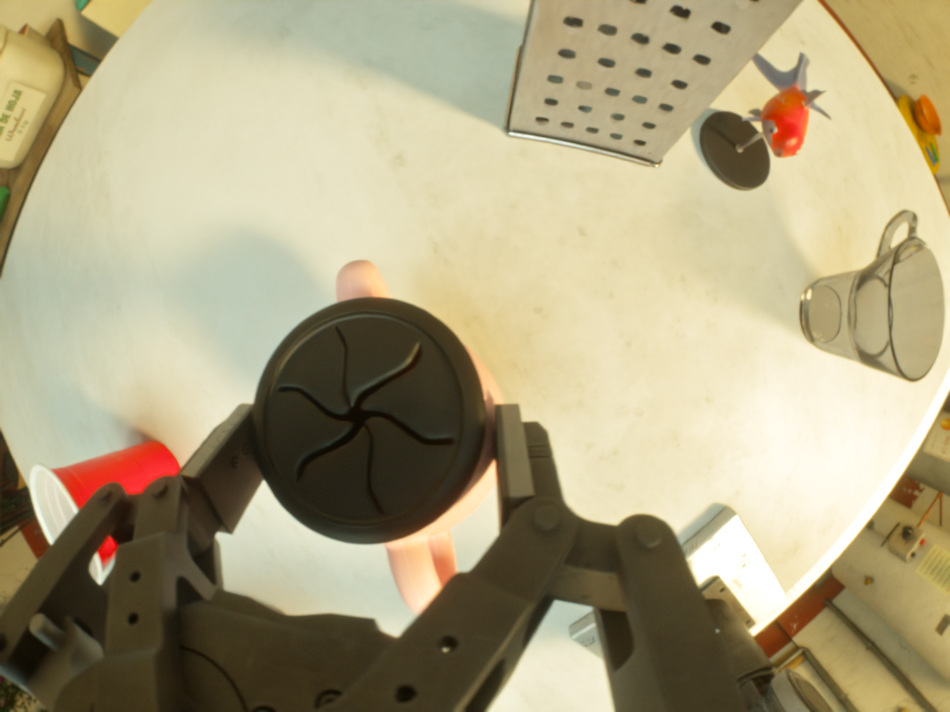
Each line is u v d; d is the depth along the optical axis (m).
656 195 0.205
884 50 0.484
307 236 0.218
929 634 0.319
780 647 0.882
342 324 0.104
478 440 0.092
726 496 0.228
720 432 0.222
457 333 0.222
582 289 0.215
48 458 0.266
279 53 0.200
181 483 0.070
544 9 0.097
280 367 0.101
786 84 0.137
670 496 0.230
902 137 0.173
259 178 0.214
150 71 0.201
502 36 0.194
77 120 0.209
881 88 0.167
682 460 0.226
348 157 0.210
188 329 0.230
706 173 0.200
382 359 0.101
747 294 0.209
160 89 0.204
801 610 0.926
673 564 0.053
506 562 0.057
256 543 0.251
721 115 0.188
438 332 0.100
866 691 0.447
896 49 0.436
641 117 0.154
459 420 0.095
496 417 0.096
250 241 0.220
